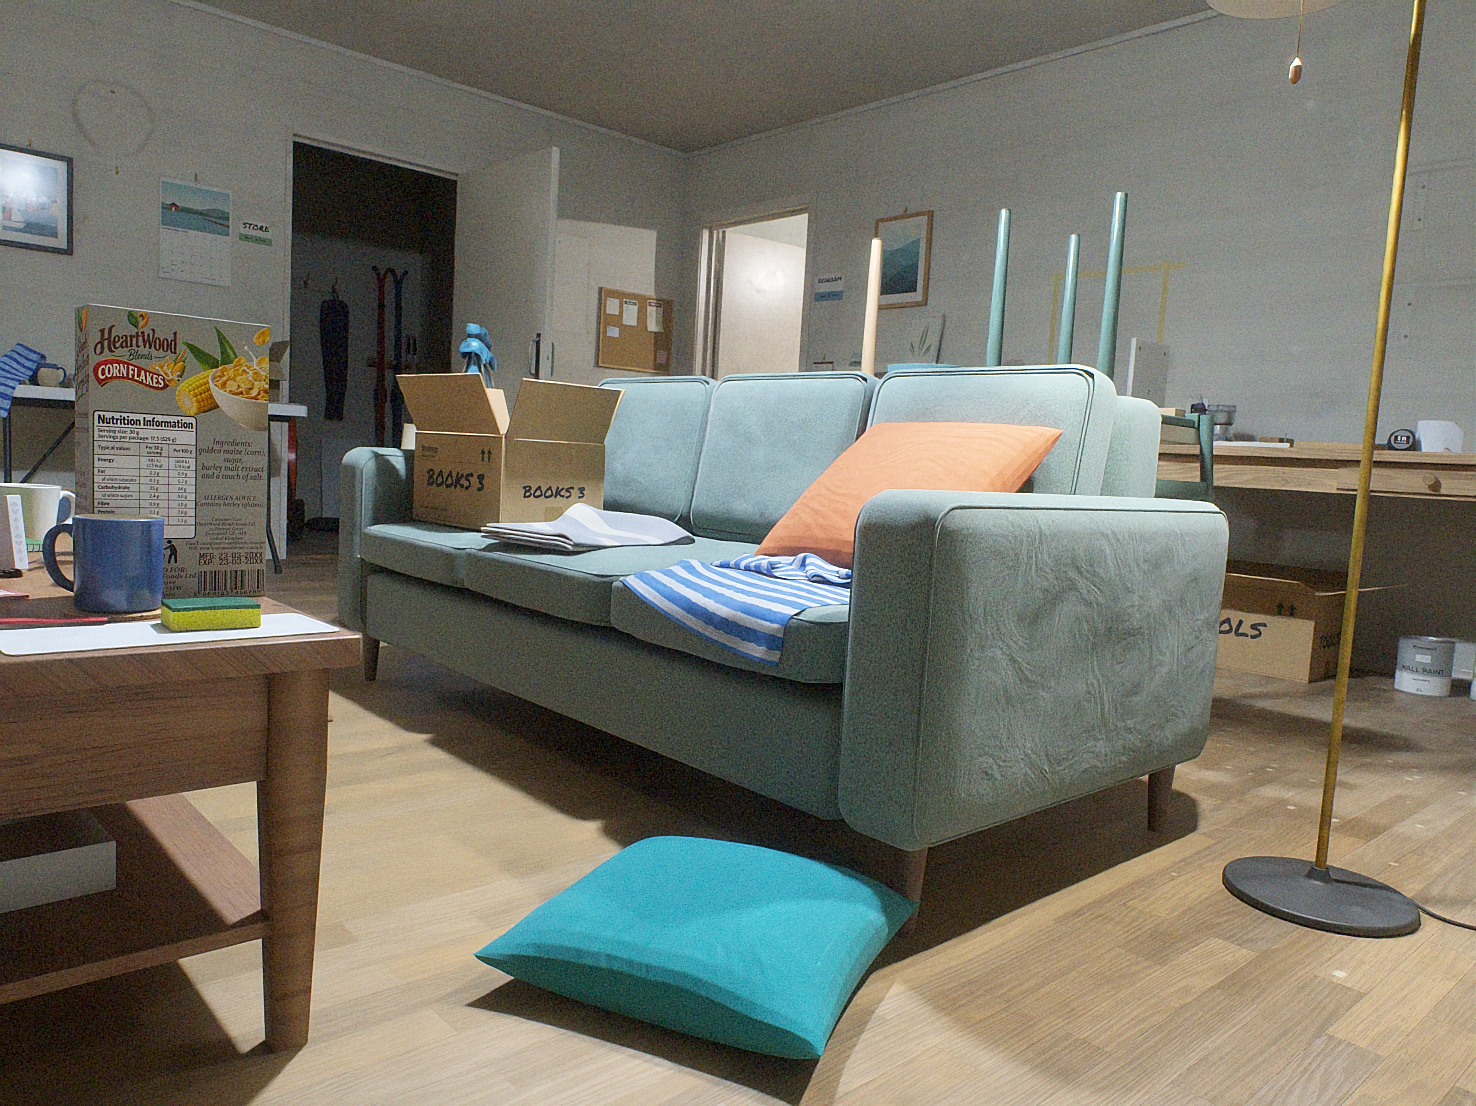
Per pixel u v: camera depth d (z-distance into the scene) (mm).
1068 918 1497
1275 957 1411
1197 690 1796
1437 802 2177
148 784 959
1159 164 4316
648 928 1169
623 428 2743
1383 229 3717
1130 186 4410
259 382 1218
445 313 7288
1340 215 3819
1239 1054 1164
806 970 1116
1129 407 1844
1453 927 1545
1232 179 4100
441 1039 1102
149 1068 1023
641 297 6430
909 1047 1139
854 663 1365
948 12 4304
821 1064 1097
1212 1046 1178
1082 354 4589
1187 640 1748
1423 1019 1267
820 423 2232
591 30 4706
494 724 2349
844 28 4523
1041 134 4716
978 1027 1189
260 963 1237
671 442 2603
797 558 1775
